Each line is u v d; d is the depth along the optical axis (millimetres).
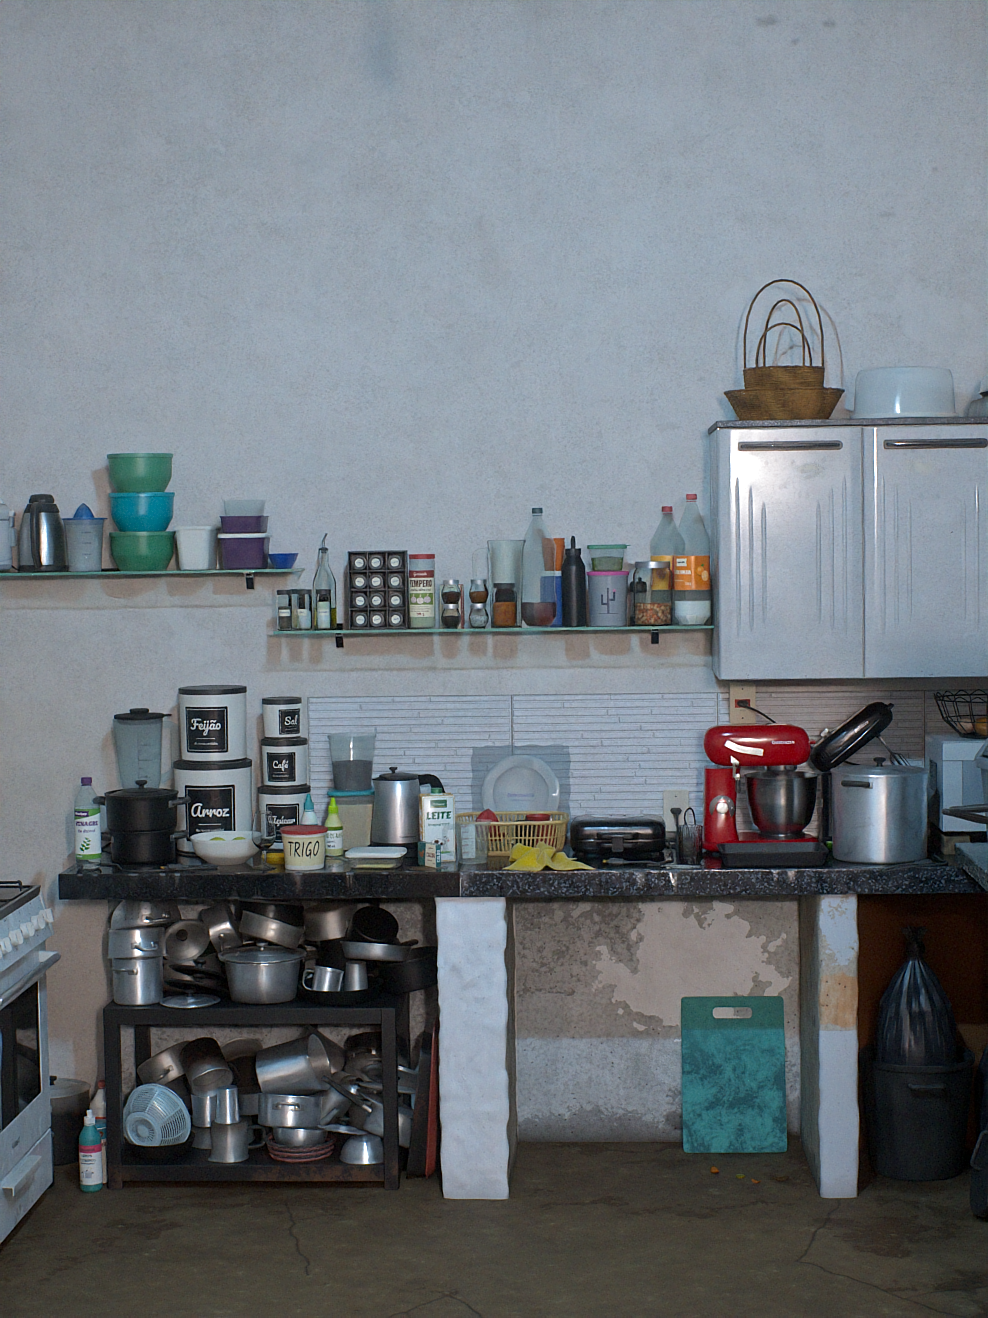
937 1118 6091
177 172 6468
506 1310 5153
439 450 6480
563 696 6496
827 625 5996
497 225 6435
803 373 6069
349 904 6388
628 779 6504
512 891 5951
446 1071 6010
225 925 6334
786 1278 5342
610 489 6465
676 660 6485
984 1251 5513
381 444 6487
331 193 6451
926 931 6167
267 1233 5749
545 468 6470
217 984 6389
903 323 6399
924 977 6151
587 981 6546
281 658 6537
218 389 6499
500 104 6415
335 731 6534
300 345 6481
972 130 6358
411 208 6444
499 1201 6000
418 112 6427
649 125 6399
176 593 6540
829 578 5989
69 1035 6631
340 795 6348
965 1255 5486
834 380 6417
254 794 6564
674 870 5931
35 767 6589
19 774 6592
